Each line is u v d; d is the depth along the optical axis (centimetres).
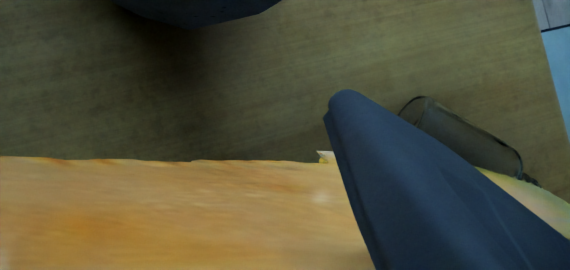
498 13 53.8
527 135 53.6
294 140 48.1
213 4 33.9
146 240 6.6
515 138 53.3
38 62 43.6
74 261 5.8
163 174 9.8
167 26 46.1
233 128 46.9
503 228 5.9
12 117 42.8
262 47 48.0
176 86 46.0
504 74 53.5
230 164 11.2
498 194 6.6
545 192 12.3
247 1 33.6
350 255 7.0
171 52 46.1
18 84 43.1
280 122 47.9
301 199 9.3
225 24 47.3
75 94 44.1
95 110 44.3
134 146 44.9
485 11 53.5
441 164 6.2
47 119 43.4
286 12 48.7
